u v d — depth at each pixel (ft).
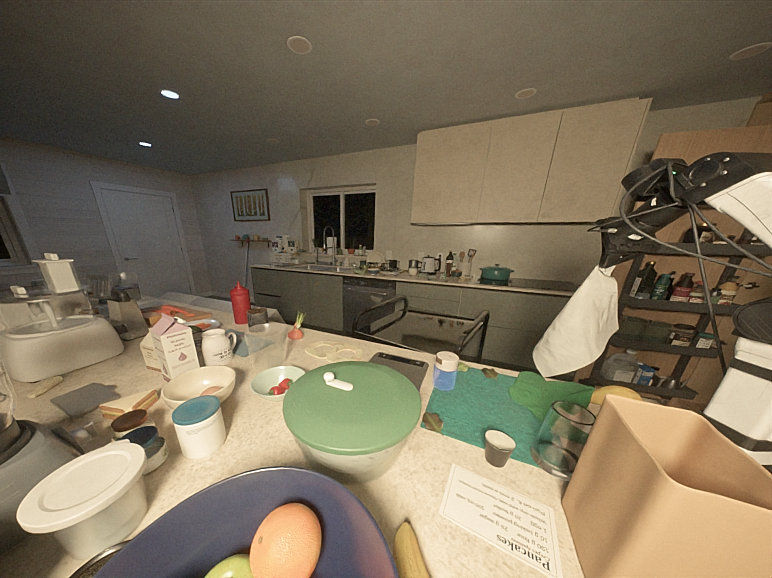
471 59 4.302
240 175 11.906
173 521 0.910
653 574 0.772
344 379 1.623
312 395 1.462
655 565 0.760
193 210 13.801
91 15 3.521
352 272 8.760
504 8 3.330
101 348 2.551
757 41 3.831
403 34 3.784
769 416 0.977
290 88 5.233
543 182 6.314
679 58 4.214
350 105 5.893
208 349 2.444
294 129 7.296
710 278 4.756
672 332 4.898
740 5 3.244
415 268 8.414
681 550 0.721
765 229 0.988
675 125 5.890
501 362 7.388
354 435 1.190
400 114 6.302
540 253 7.731
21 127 7.405
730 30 3.635
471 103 5.734
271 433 1.695
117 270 11.238
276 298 10.342
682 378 5.383
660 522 0.720
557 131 5.935
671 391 5.016
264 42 3.979
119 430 1.480
